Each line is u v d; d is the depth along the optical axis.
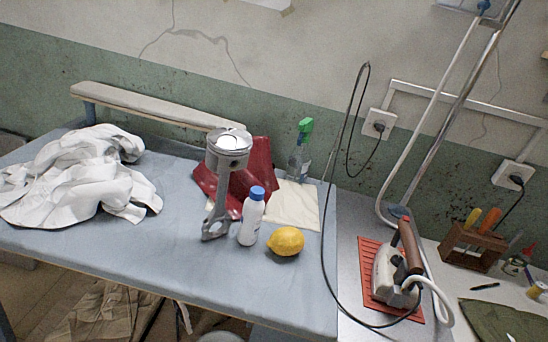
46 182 0.804
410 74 0.975
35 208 0.764
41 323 1.181
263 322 0.676
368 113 1.043
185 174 1.022
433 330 0.741
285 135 1.154
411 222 1.085
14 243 0.690
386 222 1.028
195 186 0.981
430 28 0.903
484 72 0.936
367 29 0.932
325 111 1.082
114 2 1.017
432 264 1.049
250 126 1.160
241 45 1.018
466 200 1.161
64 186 0.780
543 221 1.150
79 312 1.164
